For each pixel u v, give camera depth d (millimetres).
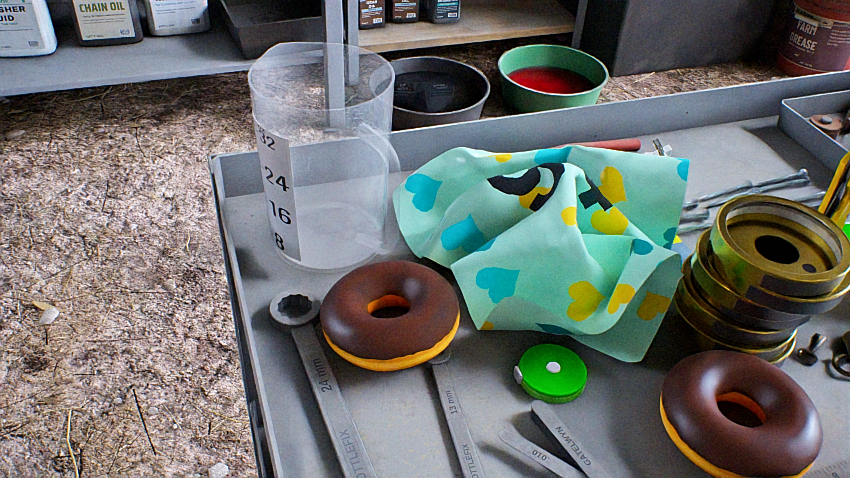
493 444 517
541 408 528
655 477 502
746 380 529
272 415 528
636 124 826
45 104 2410
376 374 560
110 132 2300
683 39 2710
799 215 568
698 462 495
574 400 549
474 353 580
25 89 2054
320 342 582
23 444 1445
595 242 624
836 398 561
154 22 2280
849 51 2658
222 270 1846
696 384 515
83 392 1545
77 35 2224
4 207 1998
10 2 2076
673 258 587
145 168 2163
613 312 558
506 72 2610
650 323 584
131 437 1467
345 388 549
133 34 2250
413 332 536
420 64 2548
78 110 2390
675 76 2747
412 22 2669
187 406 1530
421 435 520
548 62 2677
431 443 515
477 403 543
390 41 2548
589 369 573
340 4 2129
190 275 1827
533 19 2739
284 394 542
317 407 535
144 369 1598
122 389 1555
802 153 824
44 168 2142
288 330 584
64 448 1442
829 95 870
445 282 580
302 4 2545
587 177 642
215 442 1467
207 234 1948
